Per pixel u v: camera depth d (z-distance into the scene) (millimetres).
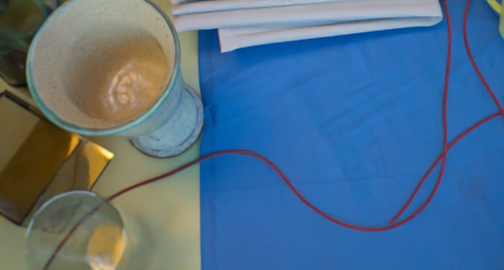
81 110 451
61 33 449
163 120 477
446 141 576
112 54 502
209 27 561
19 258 554
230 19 561
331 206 566
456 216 564
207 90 591
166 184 572
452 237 560
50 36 444
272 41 571
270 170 574
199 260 554
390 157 578
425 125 586
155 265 553
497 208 566
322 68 600
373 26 588
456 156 578
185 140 571
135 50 507
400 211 562
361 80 597
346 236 560
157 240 559
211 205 566
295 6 575
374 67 600
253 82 596
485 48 606
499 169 575
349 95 593
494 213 565
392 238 559
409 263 554
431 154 579
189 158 578
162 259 555
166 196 569
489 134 584
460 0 619
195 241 559
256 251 556
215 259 554
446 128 582
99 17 458
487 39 608
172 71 430
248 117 587
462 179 573
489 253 556
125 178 573
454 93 594
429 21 600
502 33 576
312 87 595
